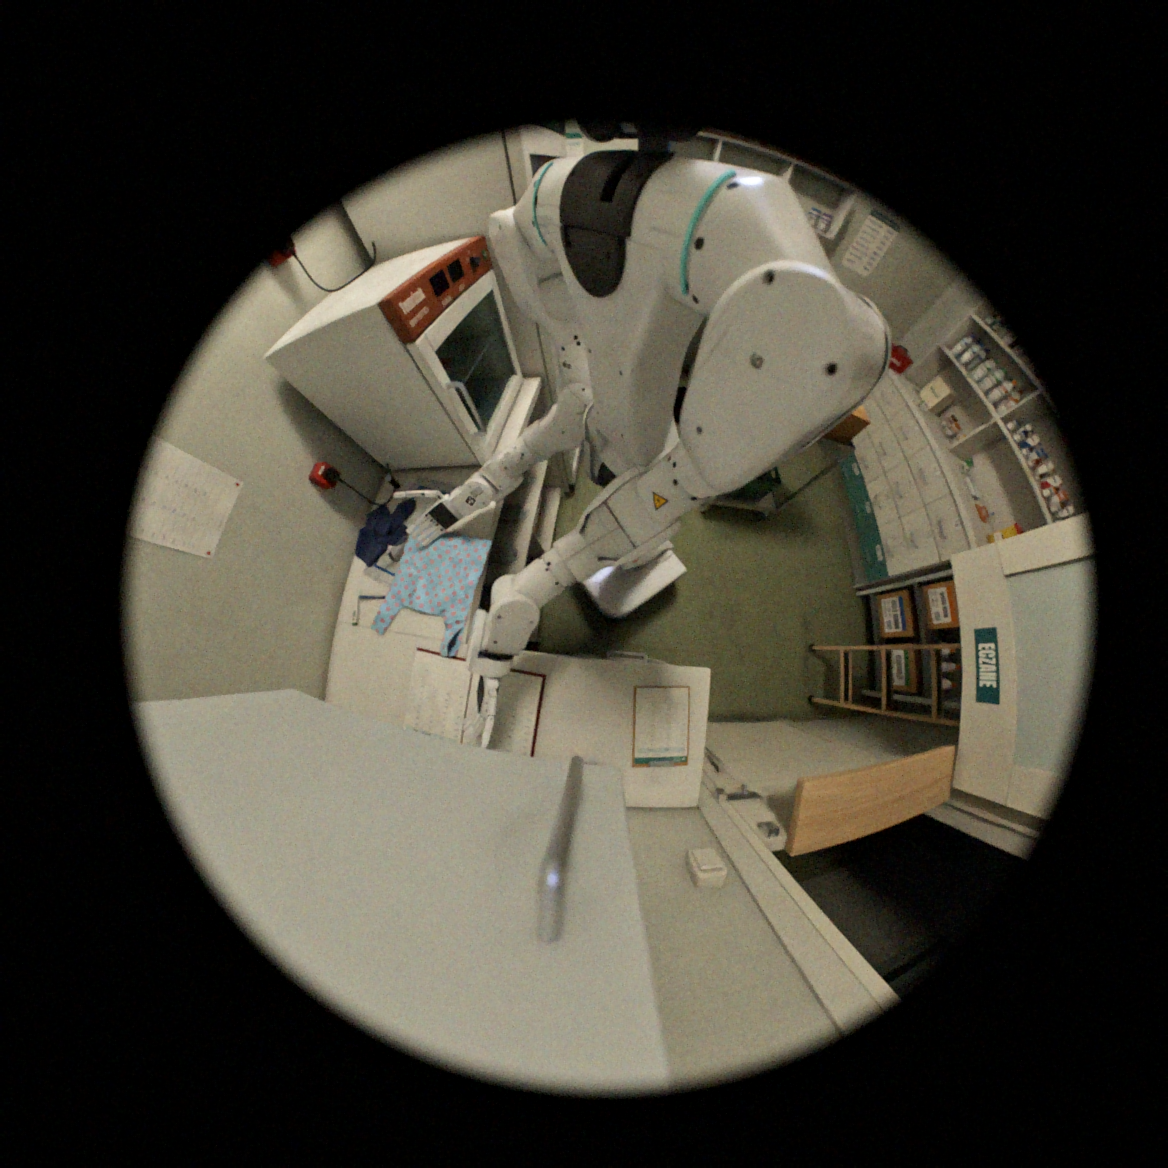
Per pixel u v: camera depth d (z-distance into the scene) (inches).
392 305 8.78
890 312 35.12
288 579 16.97
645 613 60.48
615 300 6.11
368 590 24.07
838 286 1.99
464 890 3.14
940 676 28.61
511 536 43.11
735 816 18.96
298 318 9.52
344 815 3.80
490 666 15.47
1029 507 20.14
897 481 46.47
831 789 15.35
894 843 44.91
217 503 9.17
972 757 13.59
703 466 7.56
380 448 22.49
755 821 17.99
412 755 7.53
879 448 50.53
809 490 71.11
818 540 67.08
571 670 23.23
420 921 2.27
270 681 15.07
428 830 4.40
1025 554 11.19
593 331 8.28
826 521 68.84
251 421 9.96
